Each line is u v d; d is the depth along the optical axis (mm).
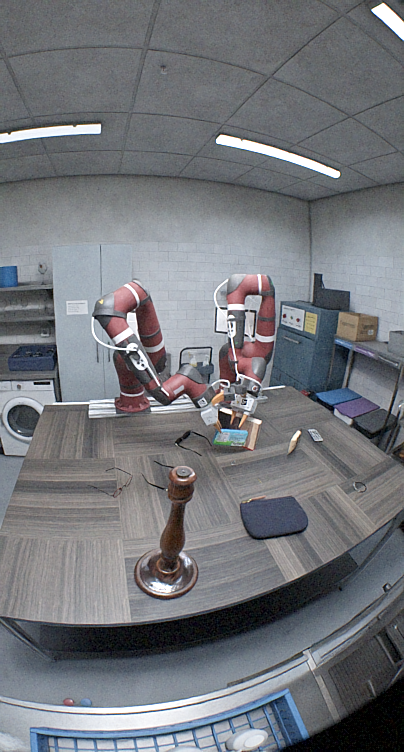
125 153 1911
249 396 1111
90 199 2473
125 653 720
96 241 2581
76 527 766
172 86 978
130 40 638
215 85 919
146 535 734
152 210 2548
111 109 1231
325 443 1074
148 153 1907
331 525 609
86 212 2503
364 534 506
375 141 889
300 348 2405
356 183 1653
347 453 955
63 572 585
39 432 1345
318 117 938
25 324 2715
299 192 2381
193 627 736
